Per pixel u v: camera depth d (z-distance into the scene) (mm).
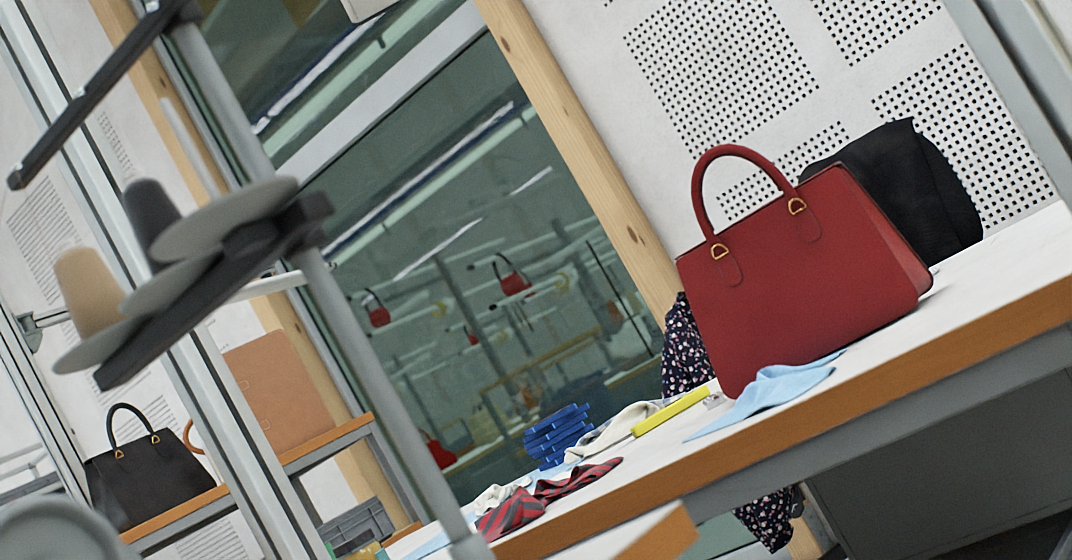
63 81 1859
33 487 5502
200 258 1088
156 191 1138
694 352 3440
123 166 5685
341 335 1077
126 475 3098
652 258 4117
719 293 1714
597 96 4194
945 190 2790
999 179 3537
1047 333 1196
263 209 1013
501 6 4207
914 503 1709
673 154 4087
